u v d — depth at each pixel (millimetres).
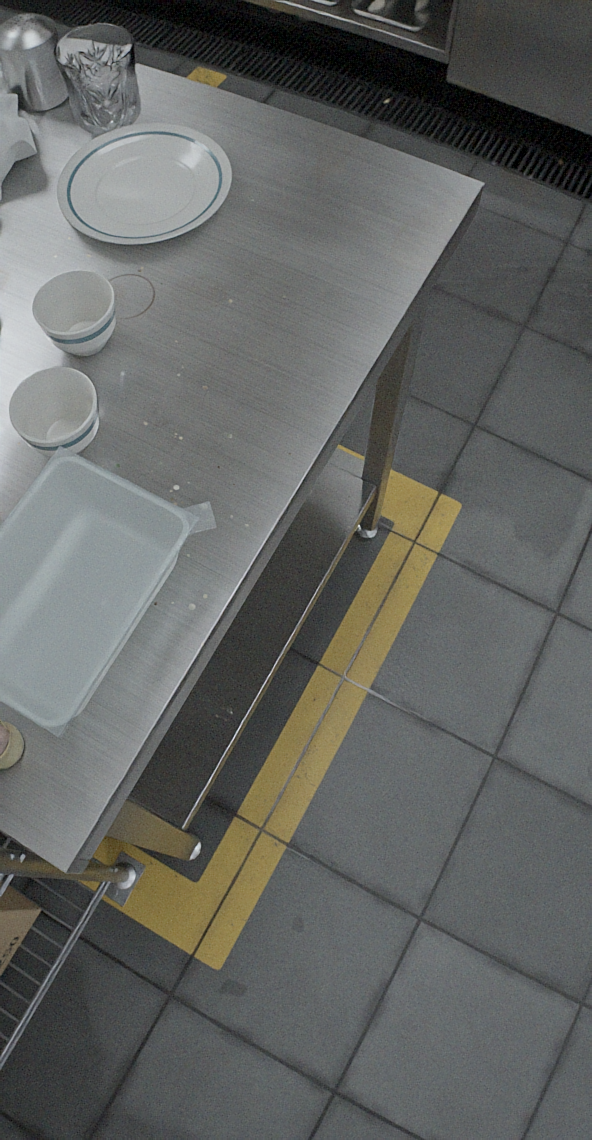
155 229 740
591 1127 1101
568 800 1305
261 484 639
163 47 2137
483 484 1544
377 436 1171
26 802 541
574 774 1322
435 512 1520
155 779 1112
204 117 819
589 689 1380
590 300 1731
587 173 1918
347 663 1404
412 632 1426
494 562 1479
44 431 652
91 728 562
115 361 689
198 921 1235
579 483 1544
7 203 771
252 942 1222
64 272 663
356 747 1345
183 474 643
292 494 635
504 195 1864
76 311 694
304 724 1362
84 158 776
